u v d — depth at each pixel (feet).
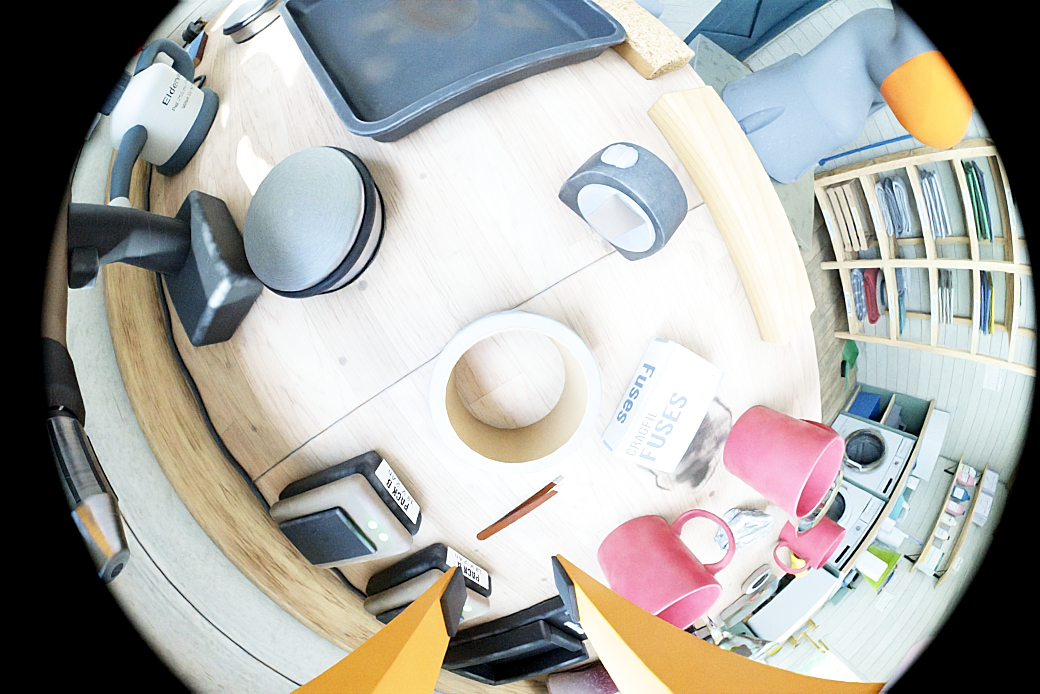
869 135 2.239
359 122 0.401
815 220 4.404
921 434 2.556
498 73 0.433
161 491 0.242
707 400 0.632
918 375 3.160
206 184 0.403
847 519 3.082
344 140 0.493
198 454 0.411
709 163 0.559
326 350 0.556
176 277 0.316
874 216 2.676
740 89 0.992
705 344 0.718
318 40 0.387
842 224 3.582
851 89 0.449
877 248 3.530
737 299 0.722
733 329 0.731
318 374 0.558
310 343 0.547
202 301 0.347
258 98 0.392
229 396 0.508
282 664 0.215
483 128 0.551
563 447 0.508
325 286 0.444
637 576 0.562
